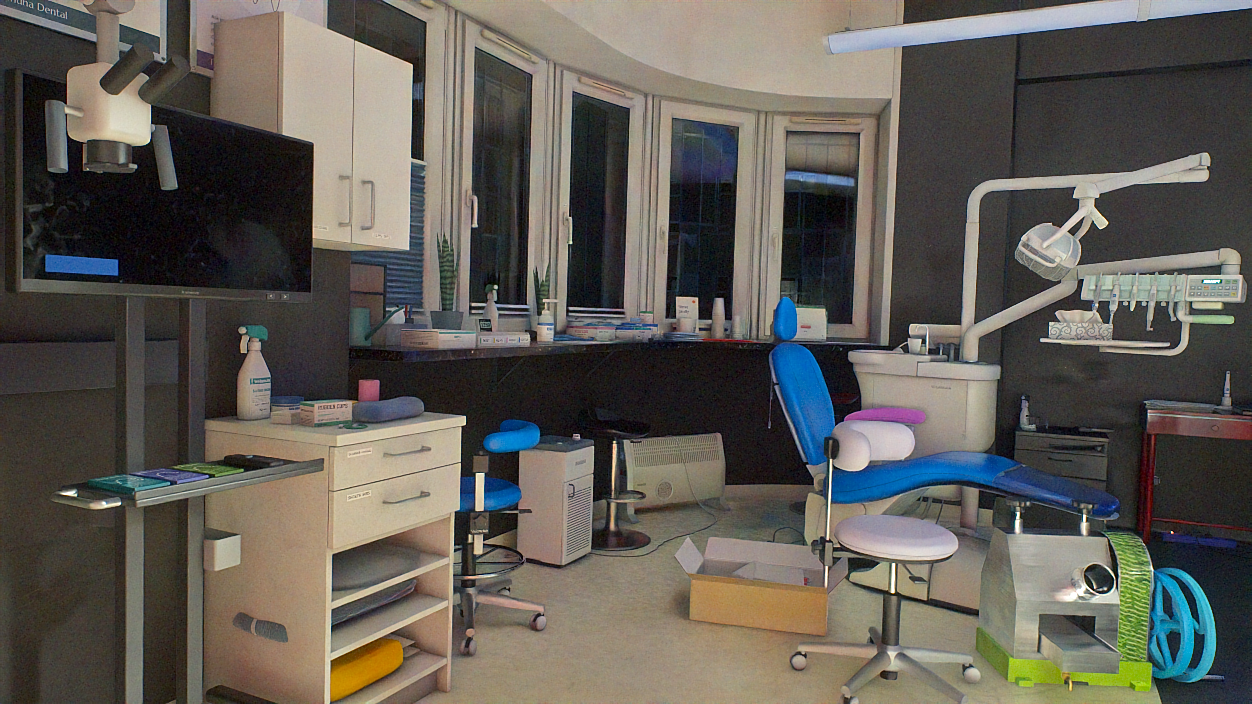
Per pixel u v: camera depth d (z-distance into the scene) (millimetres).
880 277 5152
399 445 2251
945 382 4040
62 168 1285
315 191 2211
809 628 3079
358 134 2338
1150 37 4648
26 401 1854
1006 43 4716
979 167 4795
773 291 5445
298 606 2112
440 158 3673
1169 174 3670
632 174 4991
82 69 1334
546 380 4244
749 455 5314
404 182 2513
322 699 2084
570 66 4563
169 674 2196
